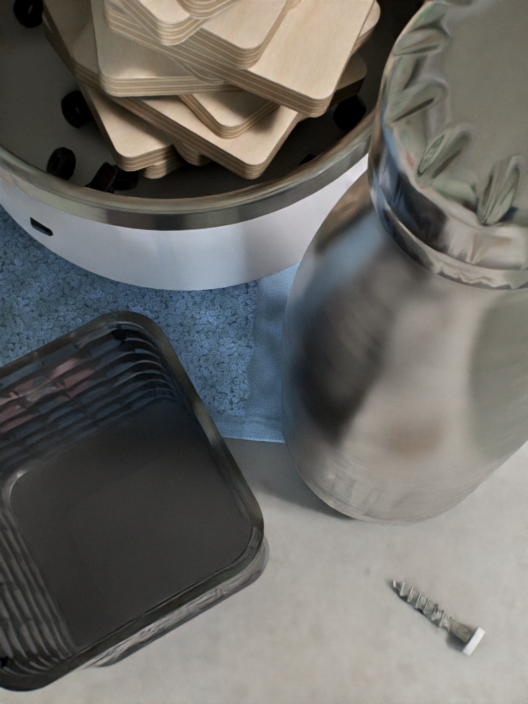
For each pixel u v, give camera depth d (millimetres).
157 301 356
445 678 322
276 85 285
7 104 367
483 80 137
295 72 286
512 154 135
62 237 323
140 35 289
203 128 314
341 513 337
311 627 326
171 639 326
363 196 184
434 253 154
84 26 342
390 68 145
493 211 139
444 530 335
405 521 309
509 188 136
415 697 320
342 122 357
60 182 289
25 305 356
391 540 334
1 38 373
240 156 313
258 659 324
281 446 344
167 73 300
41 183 288
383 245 175
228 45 268
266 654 324
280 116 320
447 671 322
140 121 333
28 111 367
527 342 185
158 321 353
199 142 316
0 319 354
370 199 179
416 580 331
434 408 202
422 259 159
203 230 297
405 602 329
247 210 290
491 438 217
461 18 141
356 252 185
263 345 351
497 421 209
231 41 266
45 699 321
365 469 246
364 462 240
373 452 230
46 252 362
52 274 359
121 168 335
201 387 346
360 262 185
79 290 357
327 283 200
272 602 329
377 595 329
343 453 244
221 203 286
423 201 144
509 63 138
